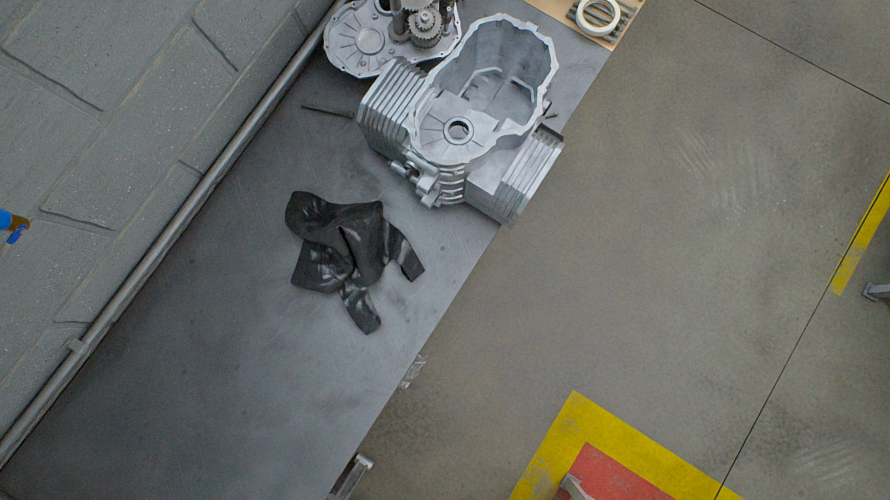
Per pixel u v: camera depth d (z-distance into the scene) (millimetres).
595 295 2137
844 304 2134
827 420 2060
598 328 2115
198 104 971
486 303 2130
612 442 2043
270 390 1105
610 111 2266
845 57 2309
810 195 2208
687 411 2064
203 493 1071
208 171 1122
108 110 803
